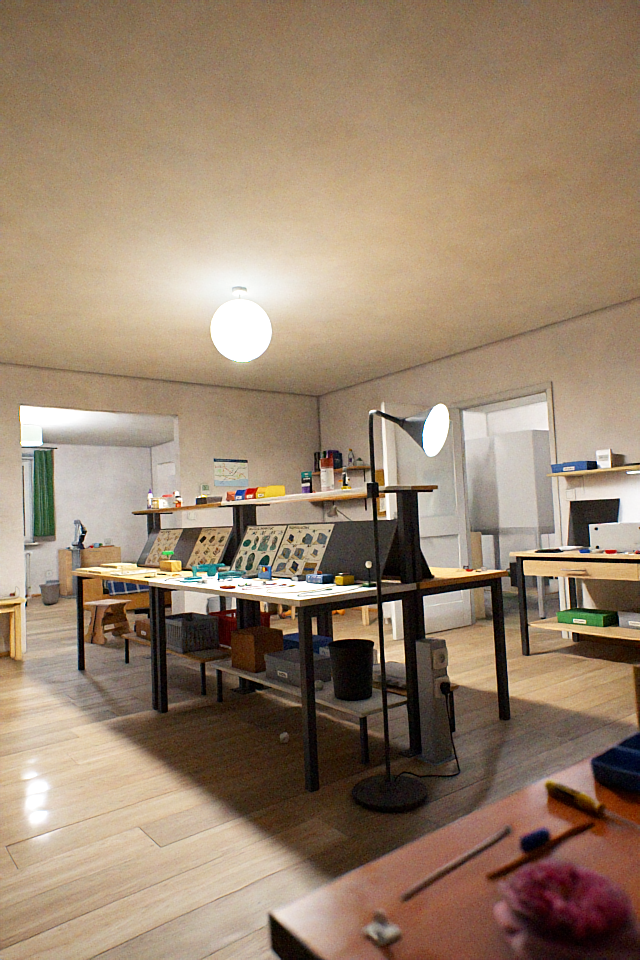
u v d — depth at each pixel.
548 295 4.493
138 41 1.993
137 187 2.823
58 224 3.132
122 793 2.530
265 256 3.601
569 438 5.082
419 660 2.746
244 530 3.973
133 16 1.899
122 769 2.779
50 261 3.552
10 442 5.603
